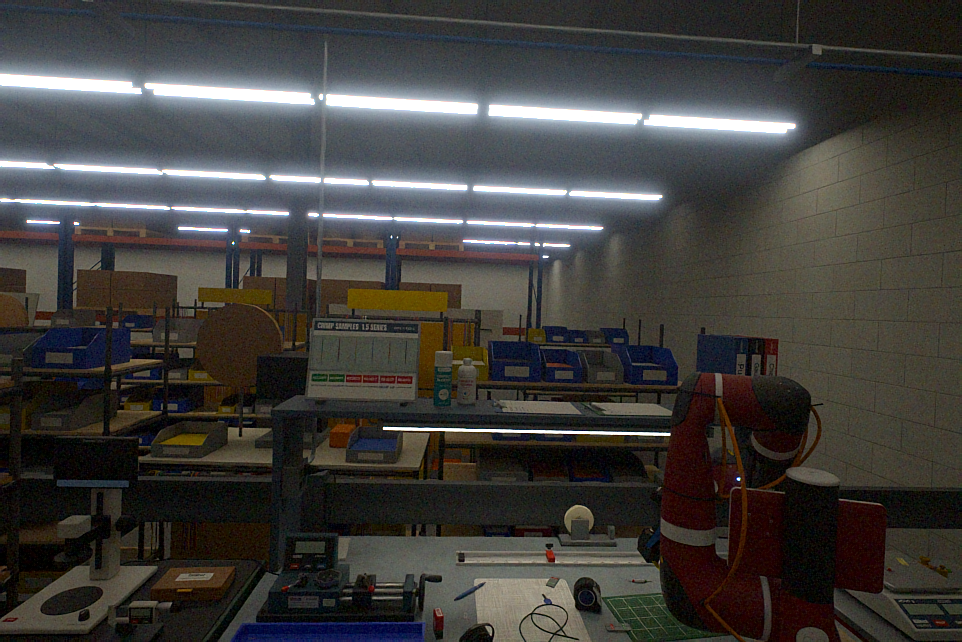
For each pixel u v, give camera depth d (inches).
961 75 83.62
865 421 131.22
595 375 112.42
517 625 55.92
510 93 379.83
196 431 119.63
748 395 37.80
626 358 116.44
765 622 36.52
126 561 66.50
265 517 83.86
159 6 282.77
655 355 125.90
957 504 92.24
